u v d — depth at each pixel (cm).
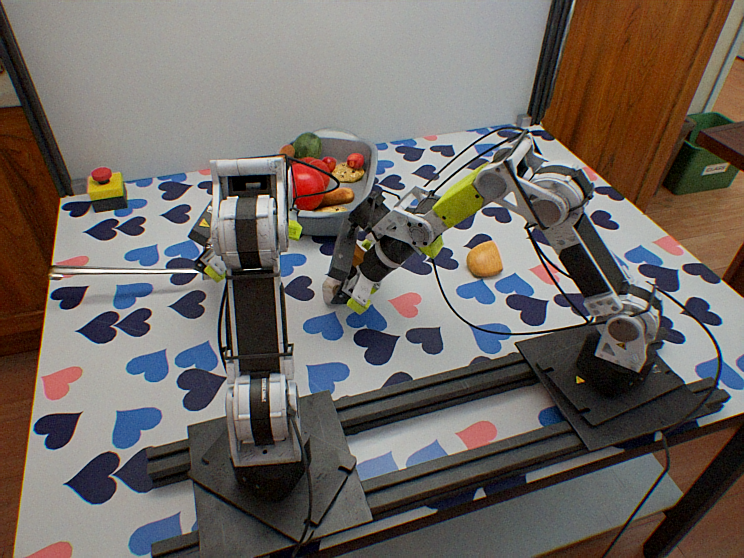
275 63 124.8
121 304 101.6
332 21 122.7
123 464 78.2
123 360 92.0
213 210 60.9
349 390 88.1
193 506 73.9
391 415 82.9
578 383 82.8
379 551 118.6
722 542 143.8
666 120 193.9
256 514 67.6
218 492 69.6
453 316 100.4
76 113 118.5
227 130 131.4
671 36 171.1
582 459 79.7
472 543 120.0
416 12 127.3
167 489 75.6
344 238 93.4
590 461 79.5
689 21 169.4
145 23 111.6
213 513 68.5
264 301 62.4
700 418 85.0
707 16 170.9
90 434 81.7
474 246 115.4
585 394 81.3
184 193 128.5
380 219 88.1
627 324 73.2
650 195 215.7
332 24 123.2
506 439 77.4
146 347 94.1
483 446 76.5
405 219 82.2
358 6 122.4
